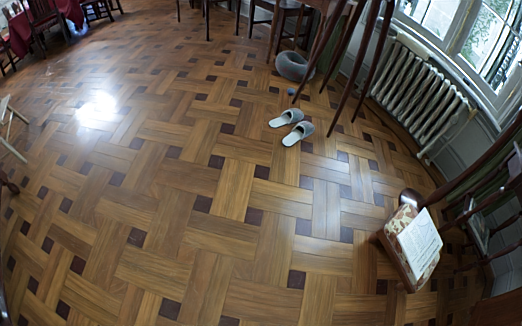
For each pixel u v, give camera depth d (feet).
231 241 2.639
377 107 4.385
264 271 2.422
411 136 3.886
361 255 2.468
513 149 0.916
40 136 3.636
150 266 2.416
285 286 2.307
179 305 2.167
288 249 2.575
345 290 2.214
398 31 2.786
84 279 2.219
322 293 2.224
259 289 2.296
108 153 3.379
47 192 2.900
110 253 2.465
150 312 2.089
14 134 3.713
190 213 2.843
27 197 2.810
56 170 3.156
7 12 4.733
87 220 2.697
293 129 3.642
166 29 6.525
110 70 4.959
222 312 2.137
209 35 6.093
